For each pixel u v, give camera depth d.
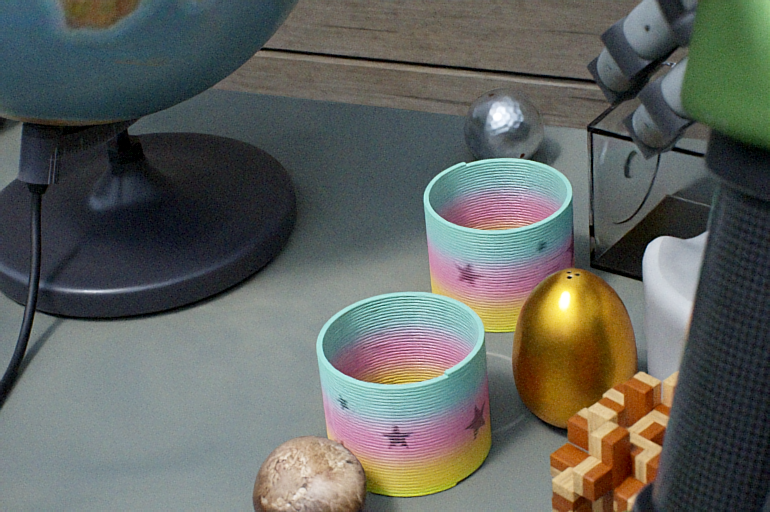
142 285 0.781
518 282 0.739
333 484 0.624
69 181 0.867
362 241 0.833
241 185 0.852
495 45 1.203
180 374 0.749
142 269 0.790
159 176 0.837
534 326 0.662
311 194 0.879
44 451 0.710
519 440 0.687
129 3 0.666
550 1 1.166
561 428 0.691
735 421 0.388
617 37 0.541
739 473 0.390
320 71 1.275
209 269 0.790
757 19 0.357
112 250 0.806
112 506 0.674
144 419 0.723
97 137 0.805
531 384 0.670
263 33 0.736
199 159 0.877
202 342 0.769
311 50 1.268
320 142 0.928
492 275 0.737
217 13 0.693
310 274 0.811
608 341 0.657
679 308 0.640
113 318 0.794
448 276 0.751
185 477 0.686
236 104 0.979
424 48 1.228
